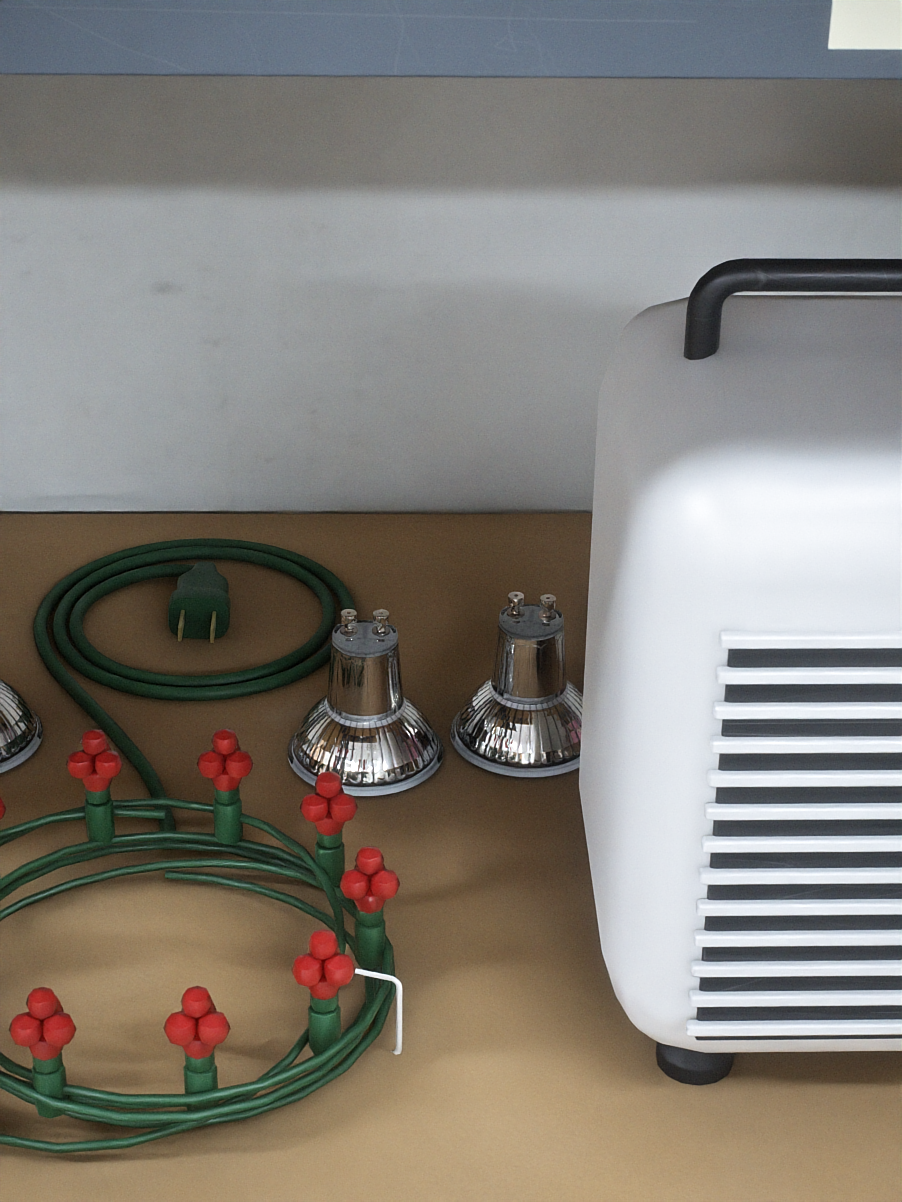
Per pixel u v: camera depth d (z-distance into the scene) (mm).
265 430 1021
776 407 614
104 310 990
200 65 465
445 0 460
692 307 640
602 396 687
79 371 1004
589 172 966
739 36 466
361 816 813
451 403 1017
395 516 1014
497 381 1013
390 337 1001
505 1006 723
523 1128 675
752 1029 661
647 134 958
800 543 588
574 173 966
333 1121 677
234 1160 662
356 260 982
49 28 461
